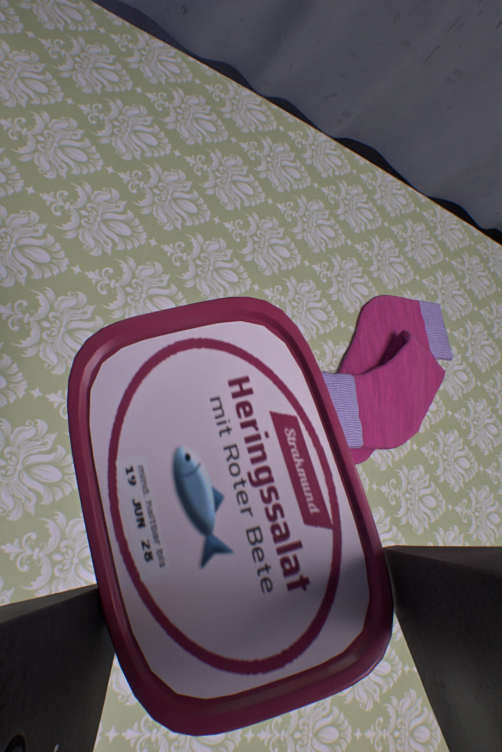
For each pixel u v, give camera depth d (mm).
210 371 153
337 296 605
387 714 479
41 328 423
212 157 570
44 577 372
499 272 802
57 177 469
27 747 85
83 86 512
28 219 444
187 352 154
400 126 685
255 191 588
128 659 124
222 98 605
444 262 733
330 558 139
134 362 152
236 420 149
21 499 379
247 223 568
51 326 428
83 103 506
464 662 88
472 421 663
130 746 365
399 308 640
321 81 625
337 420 151
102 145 503
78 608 116
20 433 392
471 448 648
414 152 704
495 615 73
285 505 142
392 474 569
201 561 135
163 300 488
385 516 547
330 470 147
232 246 548
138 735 370
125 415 146
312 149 659
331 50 588
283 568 137
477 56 574
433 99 637
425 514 576
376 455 565
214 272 527
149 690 123
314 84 632
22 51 488
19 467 385
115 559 133
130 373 150
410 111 660
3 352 403
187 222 528
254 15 564
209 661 127
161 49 580
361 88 610
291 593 135
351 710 462
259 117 627
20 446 390
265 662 128
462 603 87
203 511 140
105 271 466
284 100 1102
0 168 443
